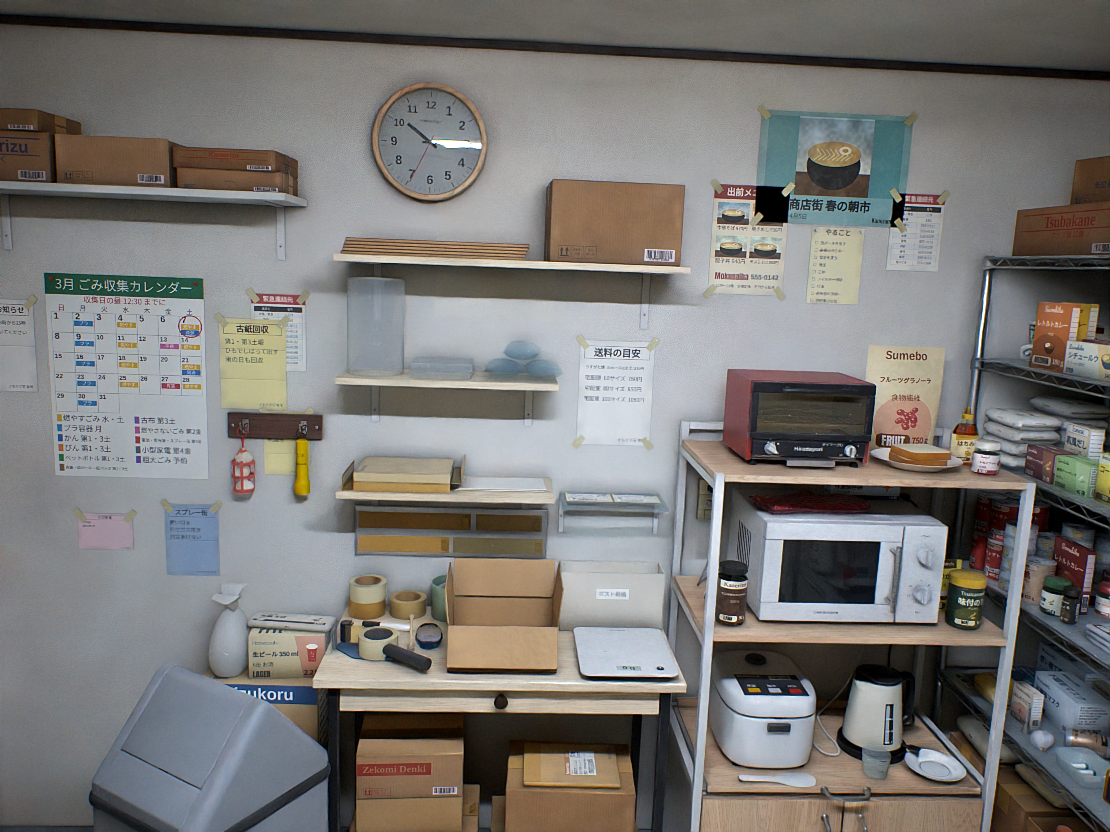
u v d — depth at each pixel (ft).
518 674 7.089
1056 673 7.929
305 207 7.796
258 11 7.003
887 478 6.912
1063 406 7.664
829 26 6.805
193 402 8.033
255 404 8.061
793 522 7.143
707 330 8.147
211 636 7.867
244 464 7.917
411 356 8.060
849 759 7.756
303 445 7.968
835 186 7.976
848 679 8.641
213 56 7.551
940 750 7.962
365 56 7.608
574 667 7.251
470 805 7.817
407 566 8.392
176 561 8.273
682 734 8.144
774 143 7.887
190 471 8.138
